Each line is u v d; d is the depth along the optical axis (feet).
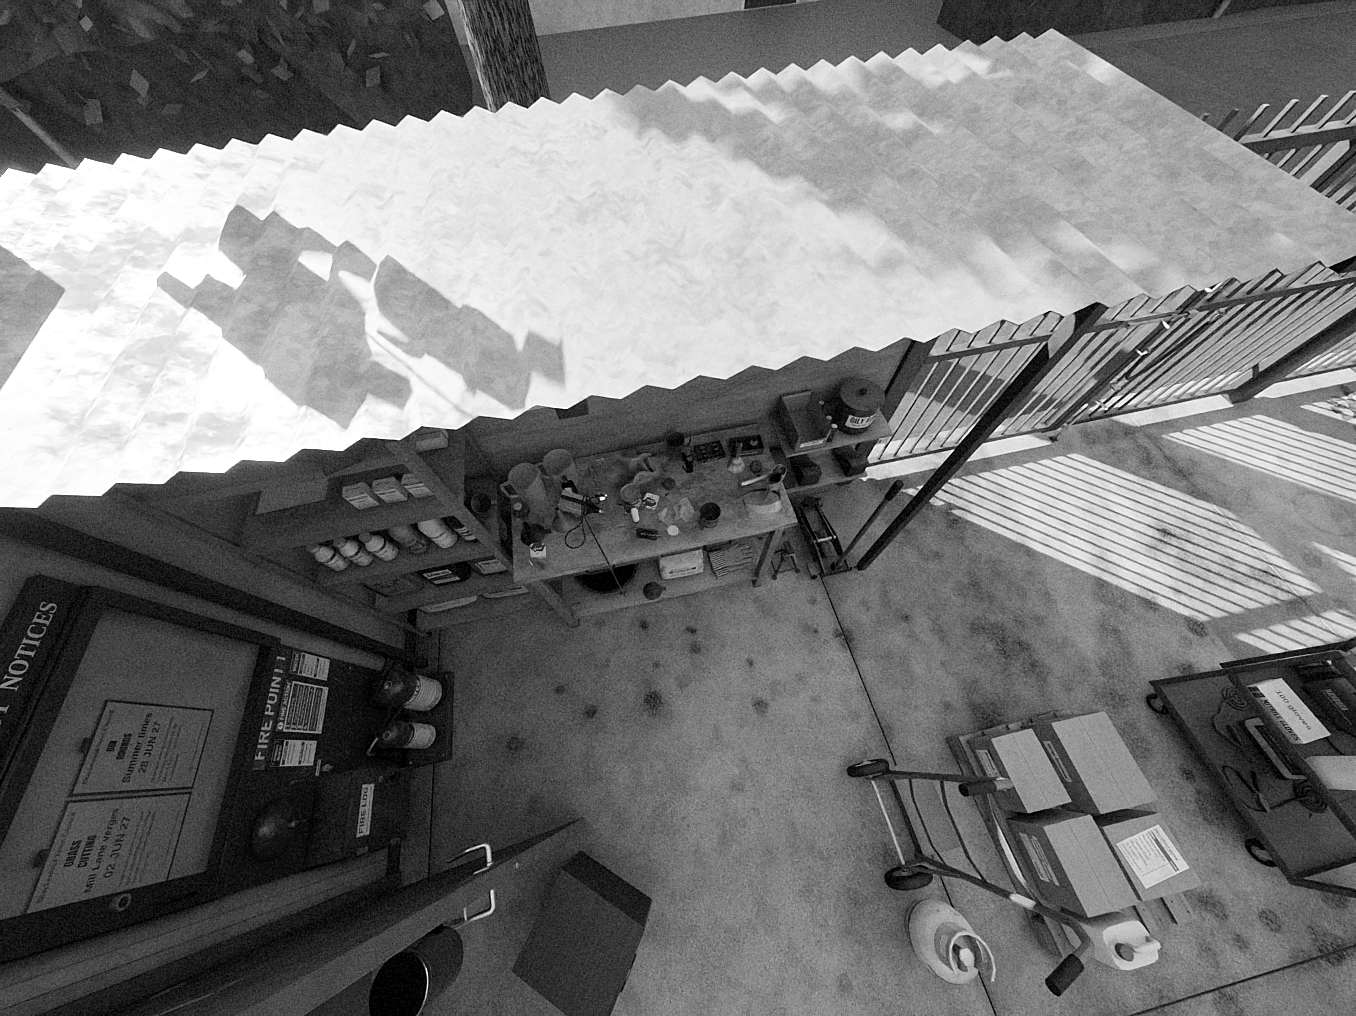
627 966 5.348
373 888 6.255
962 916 5.964
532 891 6.714
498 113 3.336
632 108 3.307
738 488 6.626
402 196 2.786
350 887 5.937
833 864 6.741
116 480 1.832
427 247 2.542
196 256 2.601
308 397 2.035
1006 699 7.757
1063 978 3.431
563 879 5.772
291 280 2.424
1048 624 8.351
